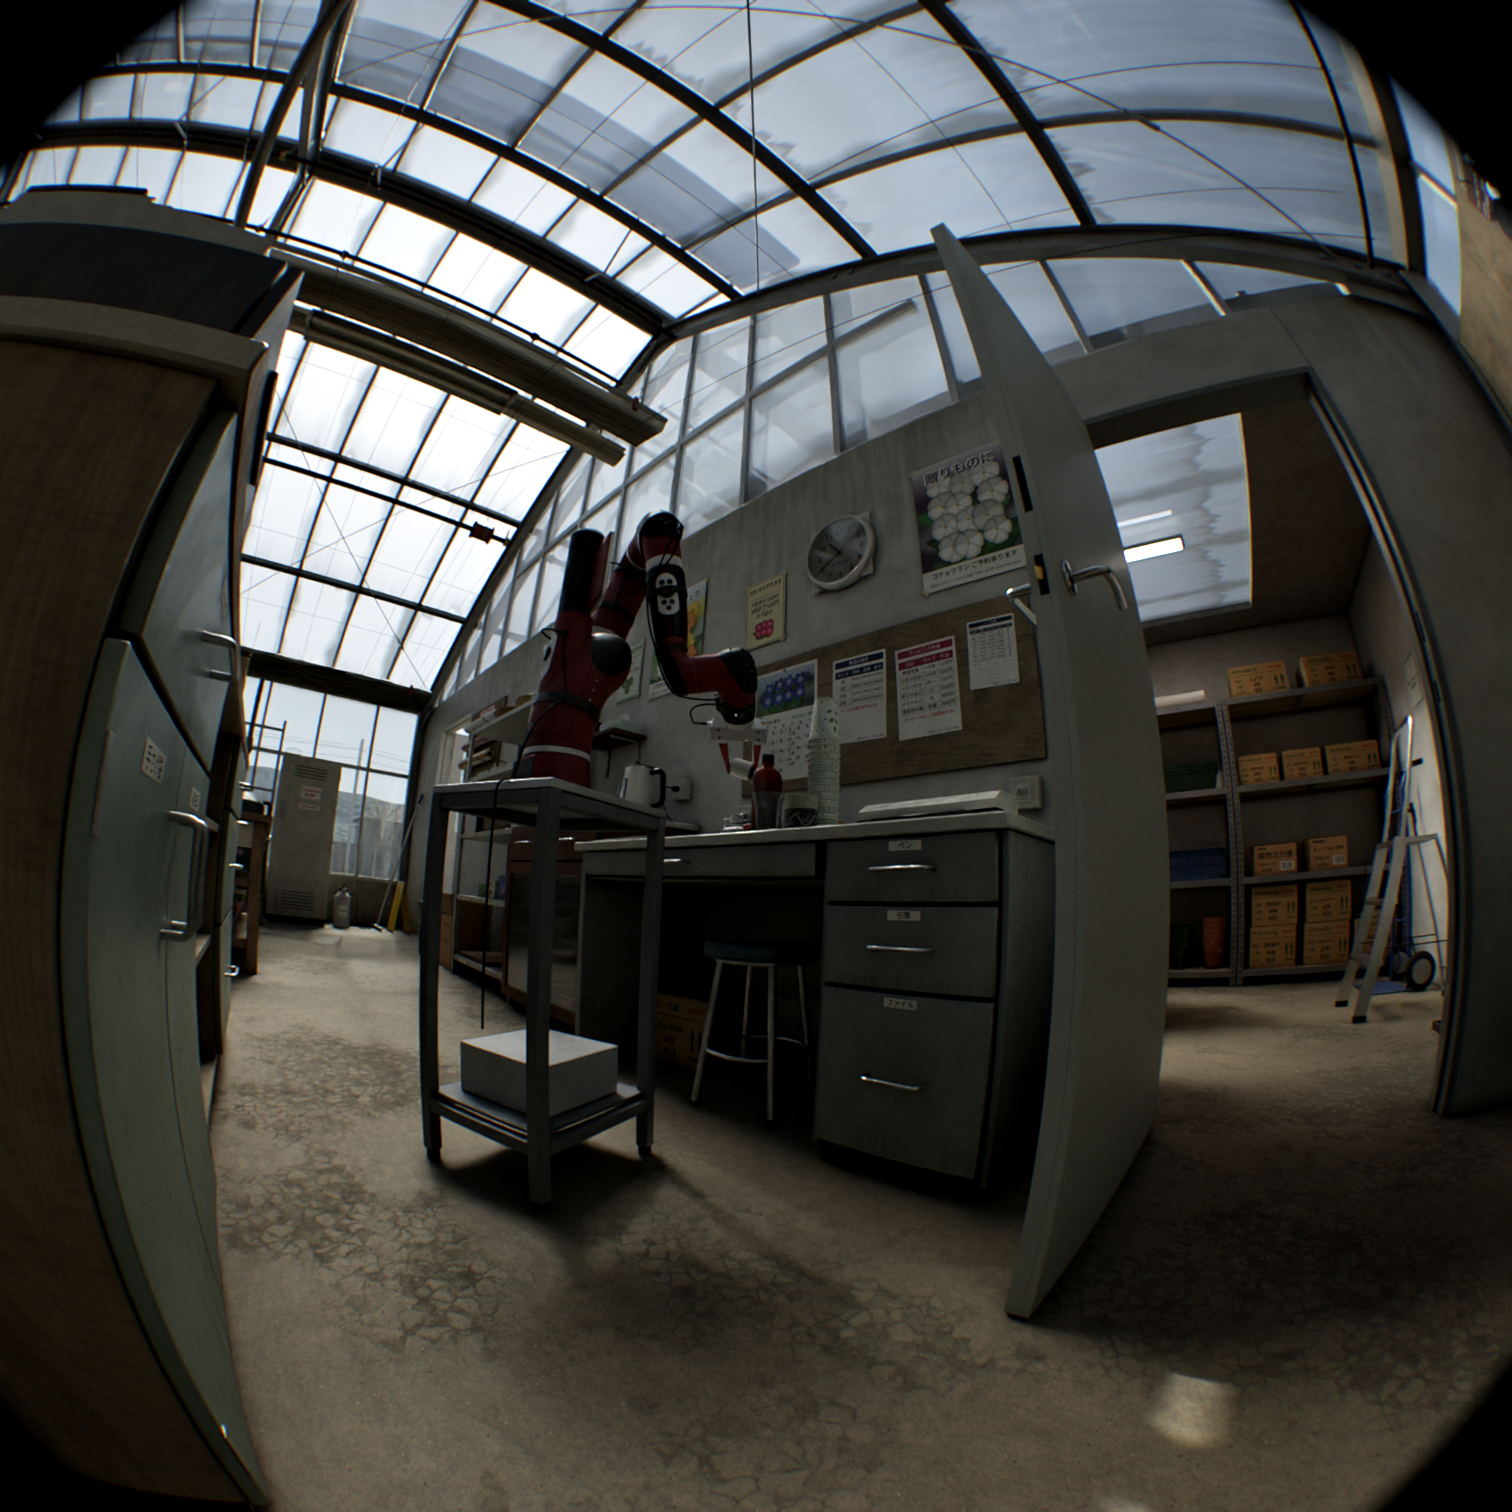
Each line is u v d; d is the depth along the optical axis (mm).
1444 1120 463
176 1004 381
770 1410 384
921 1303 572
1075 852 608
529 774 1069
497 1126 864
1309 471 1612
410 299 1852
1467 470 498
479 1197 800
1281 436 1507
